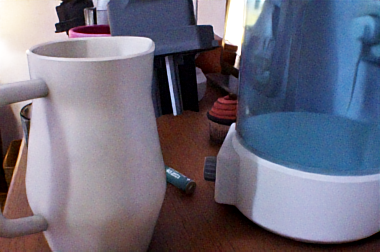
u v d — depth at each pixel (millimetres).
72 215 285
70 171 280
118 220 292
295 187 344
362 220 347
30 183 301
